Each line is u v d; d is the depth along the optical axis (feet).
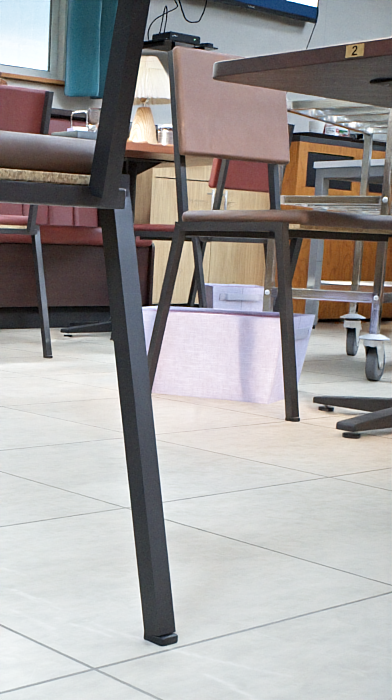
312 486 5.949
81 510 5.255
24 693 3.092
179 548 4.637
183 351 9.378
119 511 5.257
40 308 12.307
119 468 6.280
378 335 10.833
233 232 9.347
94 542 4.693
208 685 3.186
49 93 11.592
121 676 3.235
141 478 3.469
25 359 12.125
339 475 6.267
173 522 5.075
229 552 4.598
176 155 9.094
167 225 14.098
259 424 8.034
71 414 8.246
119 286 3.451
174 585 4.125
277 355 8.981
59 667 3.290
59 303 16.693
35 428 7.569
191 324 9.280
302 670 3.320
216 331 9.186
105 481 5.921
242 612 3.838
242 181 13.798
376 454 6.965
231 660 3.385
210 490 5.774
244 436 7.493
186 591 4.056
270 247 11.315
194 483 5.936
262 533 4.923
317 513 5.333
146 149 13.936
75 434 7.374
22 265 16.162
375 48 6.759
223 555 4.550
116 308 3.472
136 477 3.486
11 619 3.699
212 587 4.113
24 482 5.838
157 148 14.038
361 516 5.298
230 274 19.038
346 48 6.918
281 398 9.400
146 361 3.490
